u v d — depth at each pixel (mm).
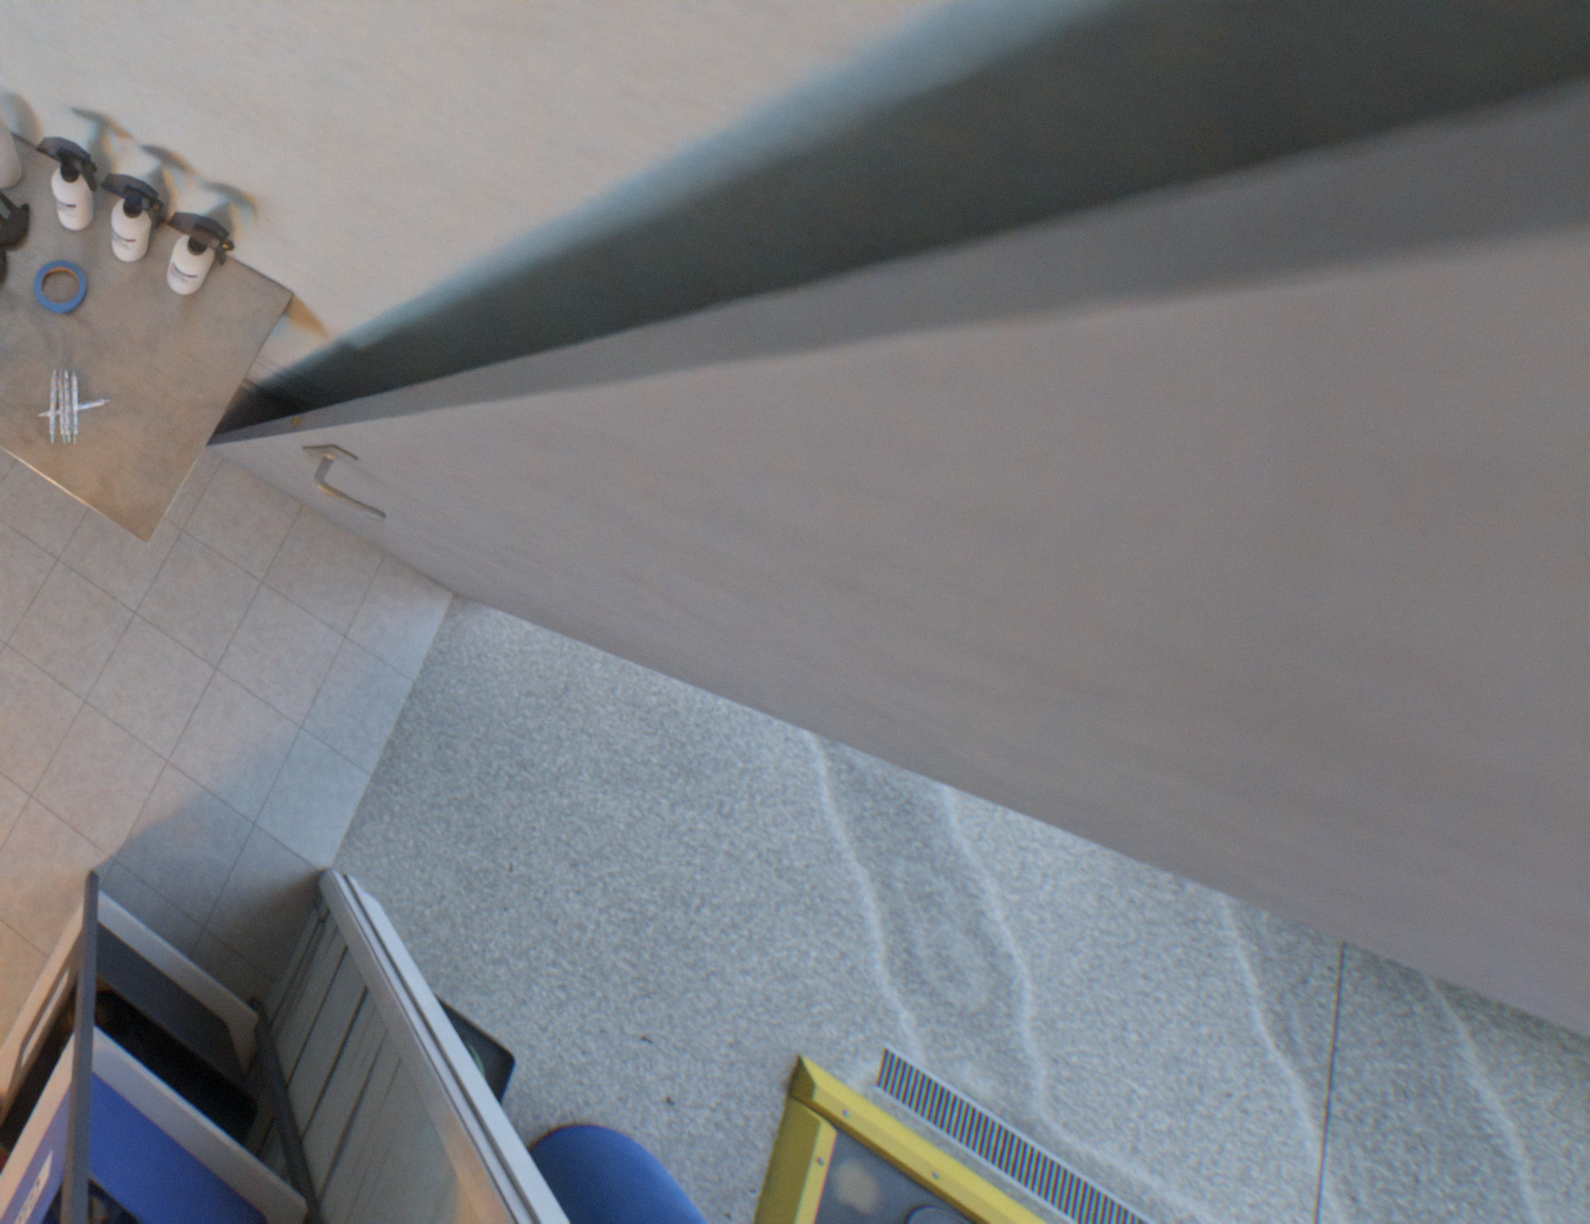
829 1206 1431
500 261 701
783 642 579
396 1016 1197
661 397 325
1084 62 306
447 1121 1010
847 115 384
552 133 515
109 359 1078
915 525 306
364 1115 1157
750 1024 1524
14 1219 1051
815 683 643
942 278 212
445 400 518
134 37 722
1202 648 273
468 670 1739
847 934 1568
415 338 992
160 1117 1144
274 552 1829
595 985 1548
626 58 429
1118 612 282
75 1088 1065
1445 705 229
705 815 1640
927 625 393
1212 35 277
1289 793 341
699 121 438
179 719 1717
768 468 330
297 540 1837
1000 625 346
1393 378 150
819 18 350
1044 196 363
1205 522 214
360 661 1749
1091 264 178
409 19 498
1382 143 141
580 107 480
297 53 599
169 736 1707
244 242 1042
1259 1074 1484
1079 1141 1457
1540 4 228
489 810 1650
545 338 784
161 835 1646
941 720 538
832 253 468
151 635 1775
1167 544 232
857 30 345
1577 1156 1437
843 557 373
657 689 1719
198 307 1100
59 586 1813
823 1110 1457
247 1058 1467
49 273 1114
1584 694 196
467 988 1551
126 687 1740
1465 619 195
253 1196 1113
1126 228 175
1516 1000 422
